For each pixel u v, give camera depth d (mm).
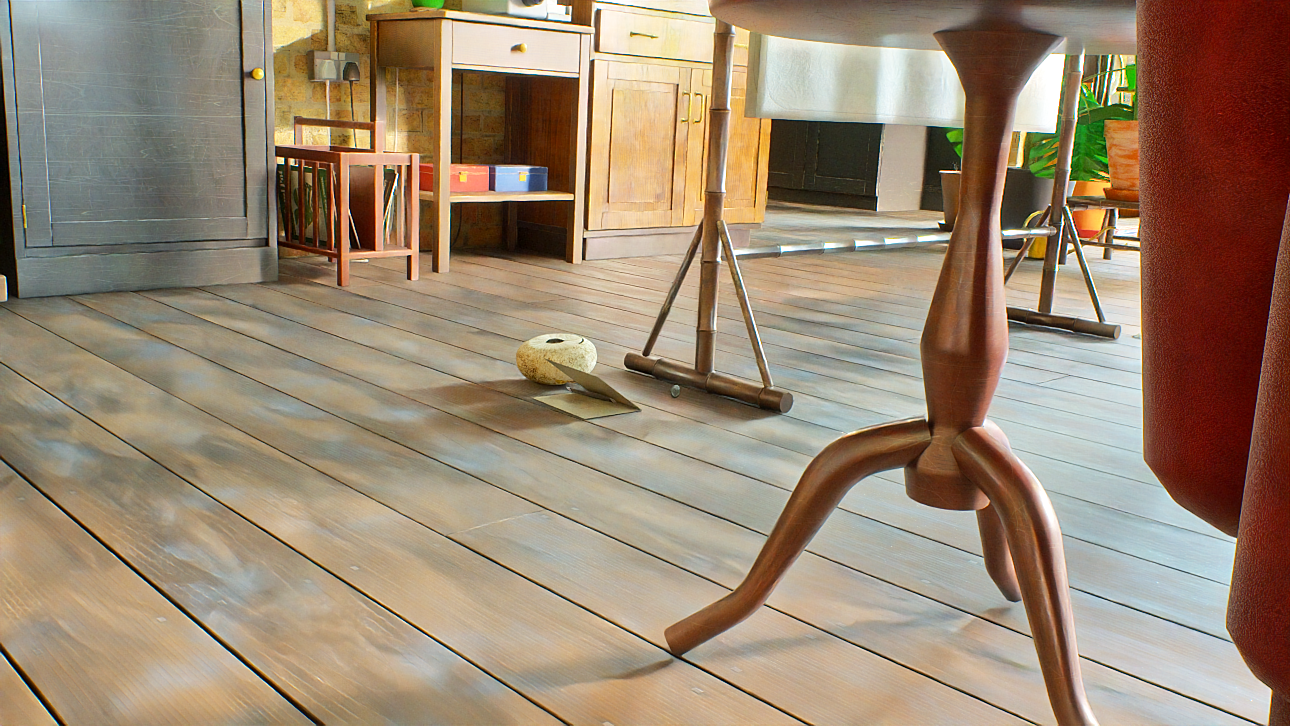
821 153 6610
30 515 1283
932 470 927
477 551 1244
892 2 711
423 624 1063
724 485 1507
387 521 1318
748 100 1986
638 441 1690
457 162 3761
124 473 1438
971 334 901
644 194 3756
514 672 981
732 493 1476
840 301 3109
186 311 2512
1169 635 1118
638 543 1289
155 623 1039
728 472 1563
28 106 2505
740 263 3818
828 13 763
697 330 1996
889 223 5656
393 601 1108
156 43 2672
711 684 977
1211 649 1092
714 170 1927
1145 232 426
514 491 1442
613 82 3580
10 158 2500
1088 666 1045
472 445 1629
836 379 2163
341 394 1873
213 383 1904
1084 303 3296
